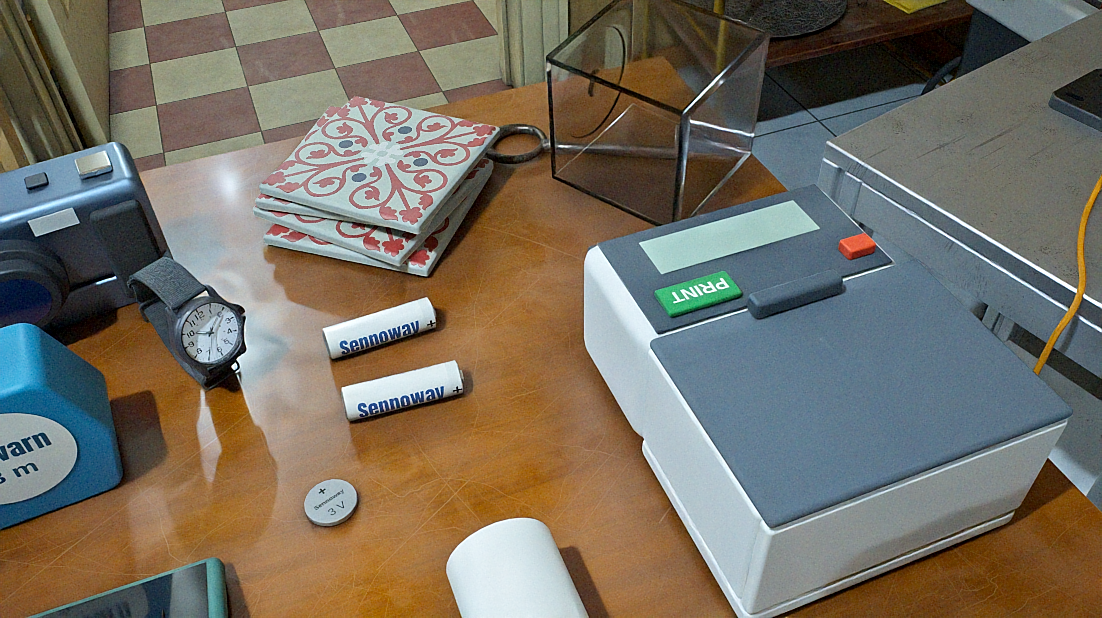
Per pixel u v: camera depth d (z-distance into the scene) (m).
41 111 1.657
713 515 0.309
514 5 1.889
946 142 0.735
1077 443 1.013
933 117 0.762
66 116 1.757
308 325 0.426
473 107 0.558
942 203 0.679
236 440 0.379
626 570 0.332
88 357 0.415
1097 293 0.607
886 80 2.046
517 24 1.907
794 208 0.378
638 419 0.360
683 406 0.308
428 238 0.457
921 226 0.698
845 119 1.938
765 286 0.345
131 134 1.964
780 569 0.290
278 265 0.457
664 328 0.330
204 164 0.522
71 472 0.347
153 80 2.125
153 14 2.365
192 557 0.340
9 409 0.317
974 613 0.317
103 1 2.328
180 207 0.493
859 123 1.926
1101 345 0.613
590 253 0.367
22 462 0.334
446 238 0.460
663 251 0.360
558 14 1.906
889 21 1.719
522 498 0.355
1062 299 0.621
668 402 0.320
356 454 0.372
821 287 0.328
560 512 0.350
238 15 2.350
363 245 0.444
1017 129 0.746
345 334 0.403
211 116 2.008
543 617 0.280
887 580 0.327
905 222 0.710
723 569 0.314
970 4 1.613
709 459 0.298
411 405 0.385
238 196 0.499
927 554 0.328
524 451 0.371
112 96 2.078
